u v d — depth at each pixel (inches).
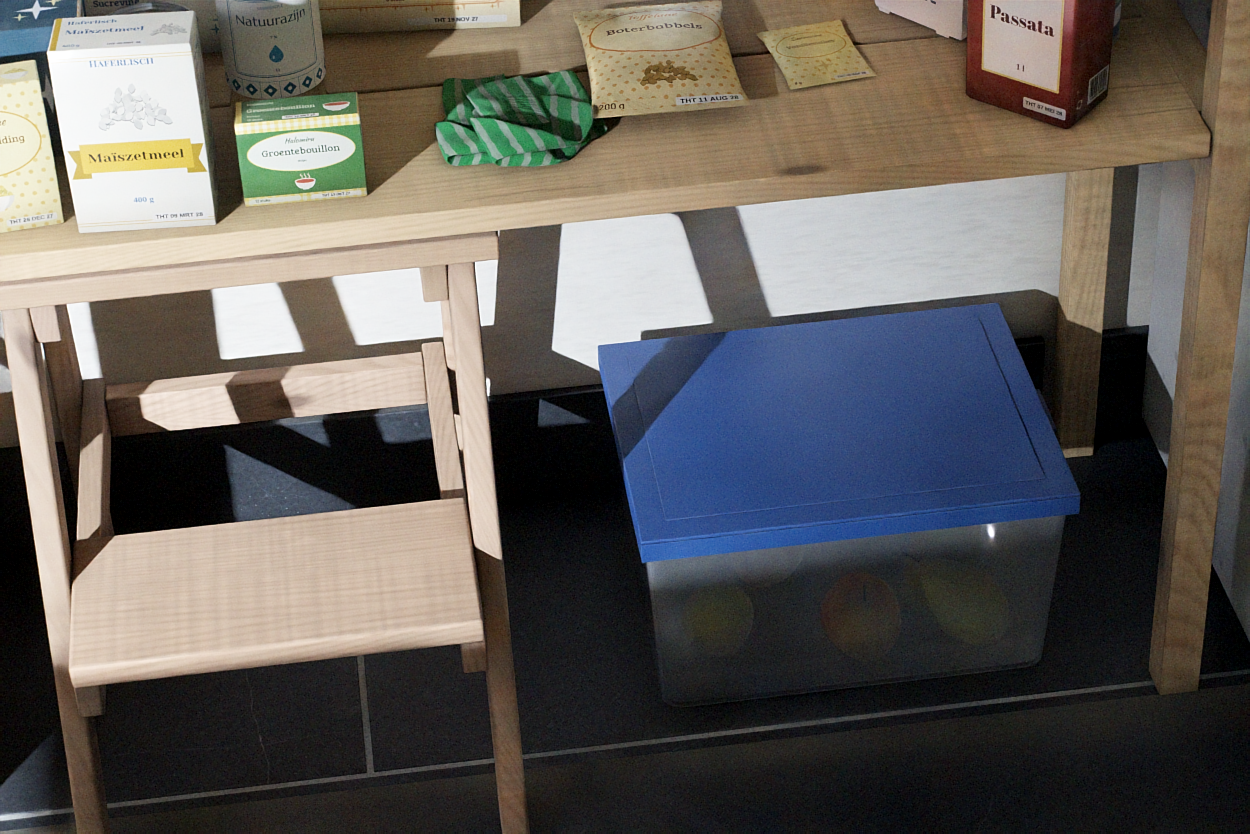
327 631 85.90
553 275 101.81
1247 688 97.10
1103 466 107.35
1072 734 95.59
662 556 92.37
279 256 84.88
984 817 92.59
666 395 98.28
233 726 97.50
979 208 102.51
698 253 102.06
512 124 83.77
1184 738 95.23
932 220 102.55
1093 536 104.01
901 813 92.89
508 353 103.52
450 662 99.75
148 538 89.87
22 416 86.34
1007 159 83.58
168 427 98.58
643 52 86.77
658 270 102.27
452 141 84.24
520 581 103.19
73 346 96.87
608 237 101.17
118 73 78.88
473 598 86.89
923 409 97.06
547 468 106.21
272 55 83.88
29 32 82.90
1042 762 94.56
